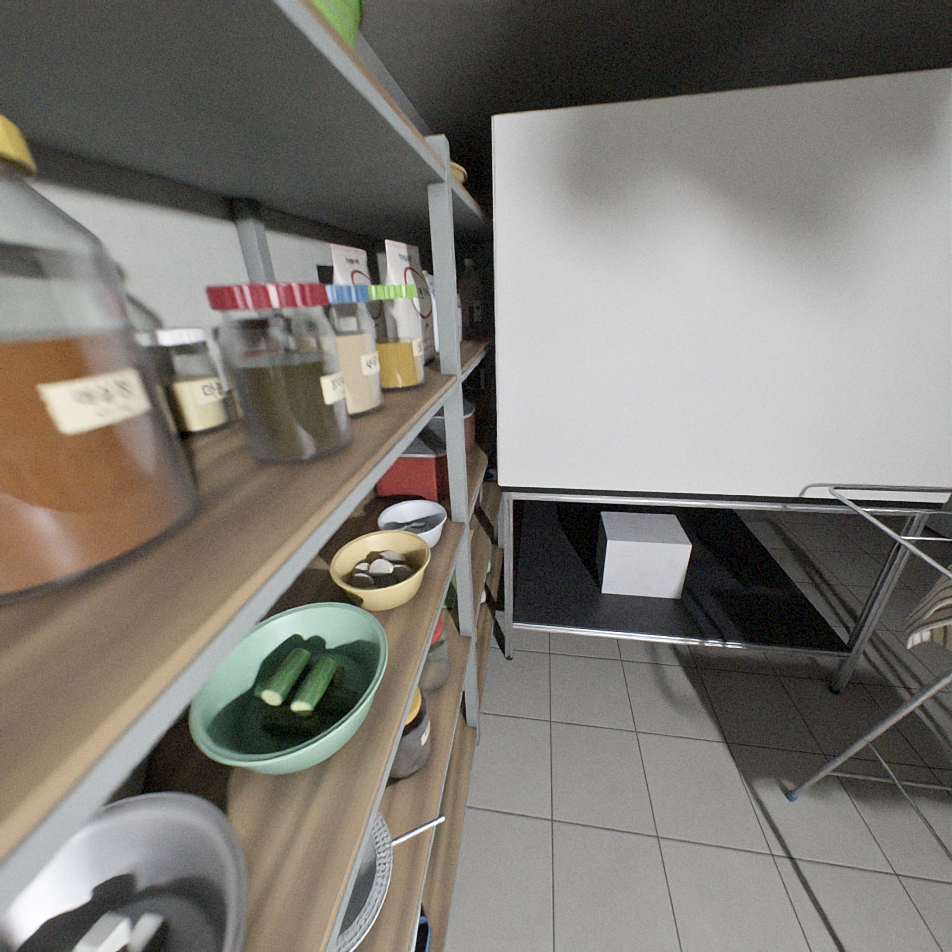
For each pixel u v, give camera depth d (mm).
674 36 1416
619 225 1000
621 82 1727
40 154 502
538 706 1515
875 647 1703
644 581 1682
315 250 1108
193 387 515
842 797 1218
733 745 1364
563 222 1016
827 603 1940
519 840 1150
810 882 1050
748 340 1061
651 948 955
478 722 1365
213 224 766
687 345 1088
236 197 779
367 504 1125
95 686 191
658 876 1070
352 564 826
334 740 493
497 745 1391
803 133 880
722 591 1723
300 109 421
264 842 436
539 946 964
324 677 551
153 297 652
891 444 1112
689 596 1703
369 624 619
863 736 947
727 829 1157
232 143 506
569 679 1614
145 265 638
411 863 719
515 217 1027
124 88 366
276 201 824
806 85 849
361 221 1092
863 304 991
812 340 1039
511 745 1390
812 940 958
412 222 1138
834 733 1389
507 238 1049
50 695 188
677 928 983
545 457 1284
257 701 571
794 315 1022
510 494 1377
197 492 380
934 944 946
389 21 1281
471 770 1245
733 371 1097
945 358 1011
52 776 156
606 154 947
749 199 941
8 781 154
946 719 1419
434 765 865
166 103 397
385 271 1600
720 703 1501
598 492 1313
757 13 1310
